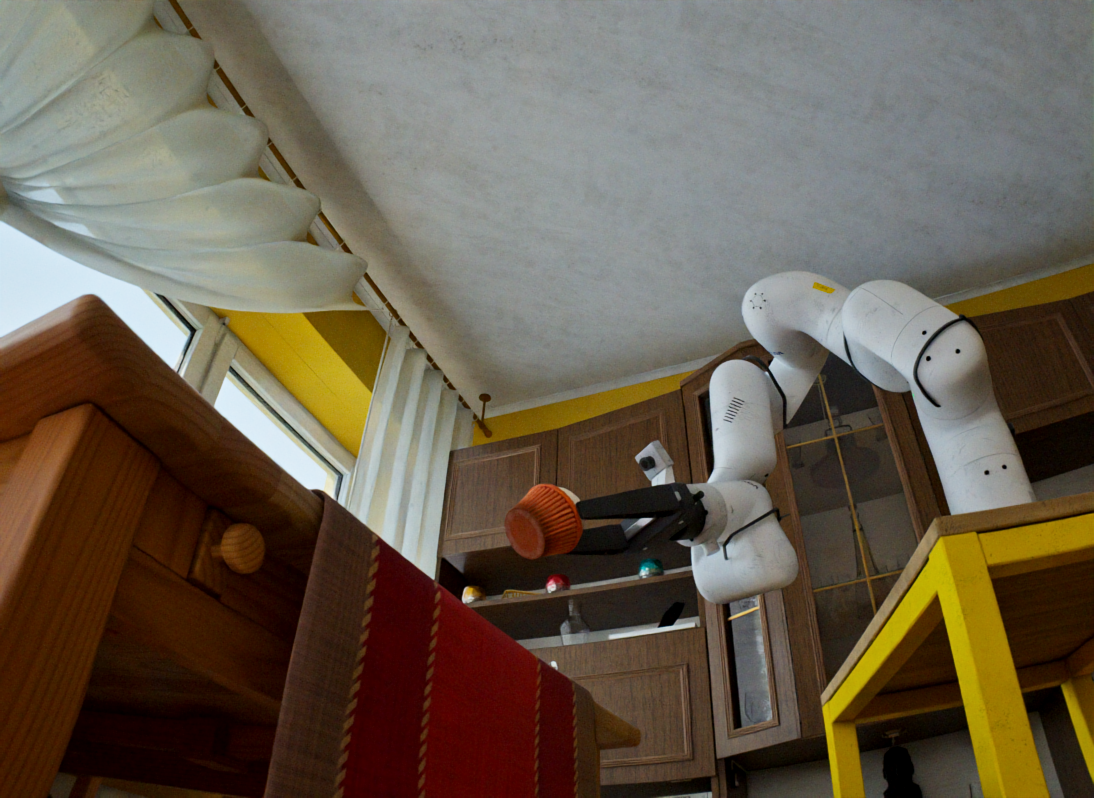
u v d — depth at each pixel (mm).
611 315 2781
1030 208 2381
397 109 2165
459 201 2411
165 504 326
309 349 2439
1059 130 2145
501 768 453
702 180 2345
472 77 2092
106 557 274
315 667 326
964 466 713
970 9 1879
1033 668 741
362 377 2571
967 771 1592
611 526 833
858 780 689
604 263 2599
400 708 375
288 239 2165
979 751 370
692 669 1788
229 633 337
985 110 2115
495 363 2980
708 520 836
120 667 635
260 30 1961
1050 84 2027
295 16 1937
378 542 412
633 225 2478
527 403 3147
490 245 2544
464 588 2429
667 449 2296
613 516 736
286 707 301
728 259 2580
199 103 2023
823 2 1903
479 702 456
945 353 729
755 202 2403
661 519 803
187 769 832
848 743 722
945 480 738
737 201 2401
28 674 219
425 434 2640
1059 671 730
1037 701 1525
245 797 781
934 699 741
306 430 2607
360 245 2544
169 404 300
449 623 455
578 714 592
